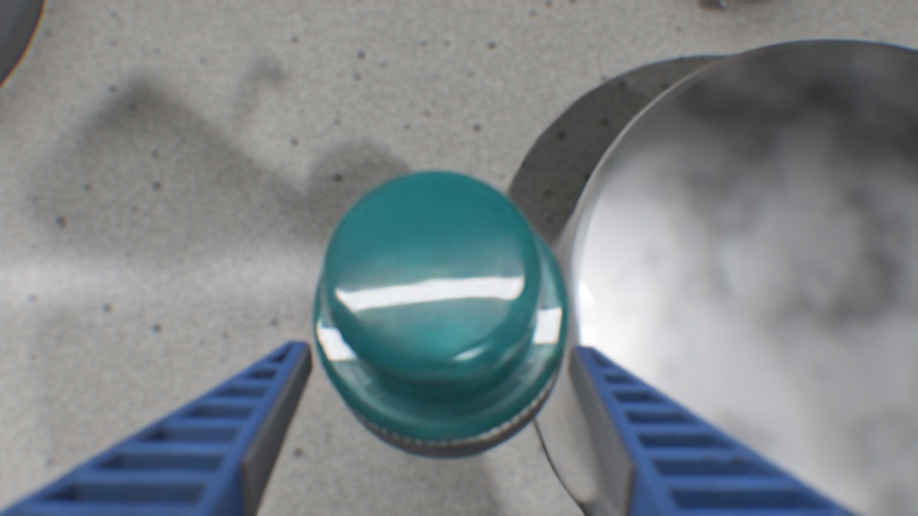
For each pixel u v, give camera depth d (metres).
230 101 0.296
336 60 0.301
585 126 0.302
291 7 0.305
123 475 0.094
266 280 0.283
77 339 0.275
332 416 0.274
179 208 0.286
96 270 0.280
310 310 0.282
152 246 0.283
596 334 0.199
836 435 0.190
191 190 0.288
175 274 0.281
